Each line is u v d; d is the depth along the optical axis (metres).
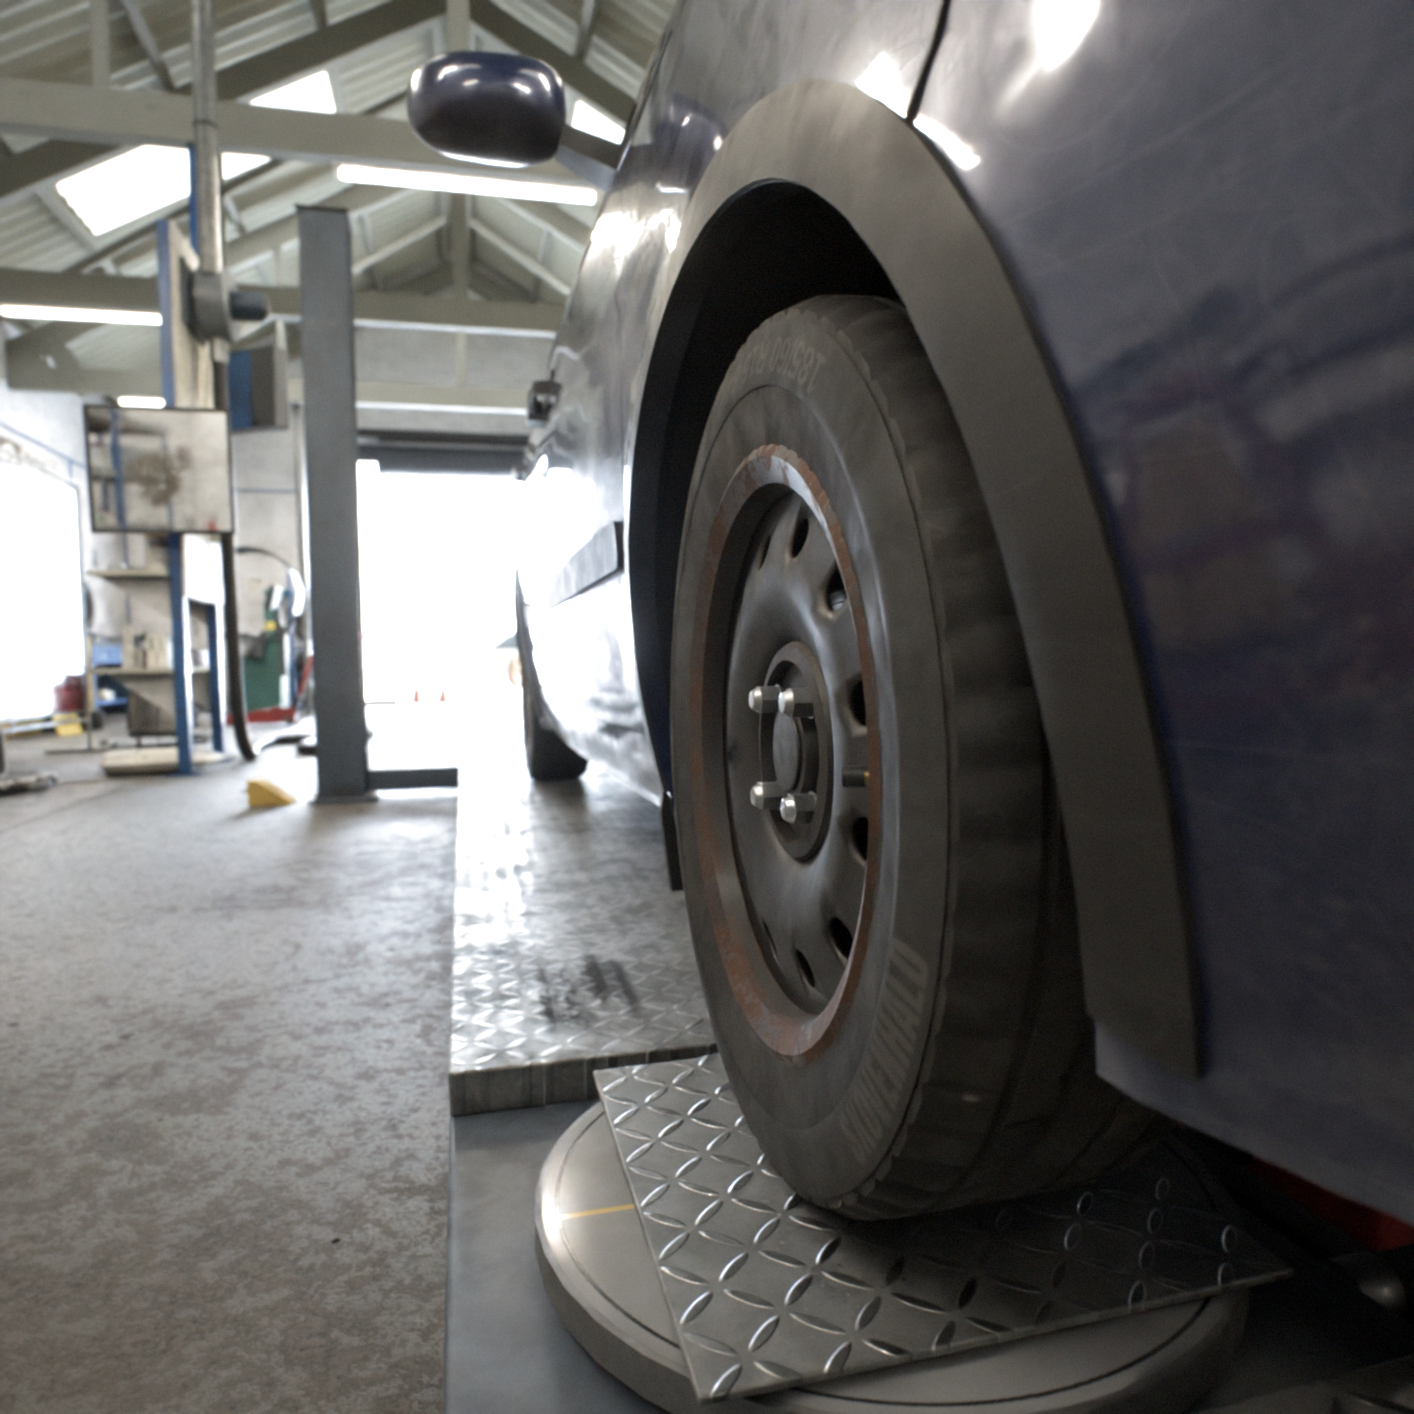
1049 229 0.320
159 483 4.620
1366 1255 0.657
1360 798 0.251
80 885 2.403
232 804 3.807
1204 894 0.300
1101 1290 0.546
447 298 8.217
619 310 1.040
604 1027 0.993
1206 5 0.261
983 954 0.405
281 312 7.899
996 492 0.343
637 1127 0.751
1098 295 0.303
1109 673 0.308
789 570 0.640
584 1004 1.061
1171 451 0.285
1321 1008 0.274
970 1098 0.433
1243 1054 0.303
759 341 0.629
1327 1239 0.707
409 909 2.124
